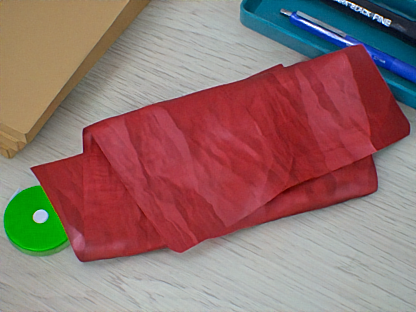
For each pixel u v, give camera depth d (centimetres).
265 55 86.4
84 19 83.3
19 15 83.5
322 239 78.9
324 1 87.4
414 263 78.0
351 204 80.3
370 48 85.0
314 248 78.6
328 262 78.1
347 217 79.8
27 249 77.6
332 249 78.6
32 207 78.9
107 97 84.6
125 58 86.3
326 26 85.7
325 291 77.1
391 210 80.0
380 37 86.9
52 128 83.3
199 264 78.0
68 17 83.4
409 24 85.3
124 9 84.0
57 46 82.1
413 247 78.6
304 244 78.8
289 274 77.7
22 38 82.5
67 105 84.3
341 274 77.7
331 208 80.1
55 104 80.6
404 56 86.0
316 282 77.4
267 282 77.4
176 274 77.7
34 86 80.5
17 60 81.6
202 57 86.4
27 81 80.7
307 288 77.2
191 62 86.1
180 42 87.0
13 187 81.0
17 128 78.8
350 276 77.6
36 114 79.4
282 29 85.1
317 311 76.4
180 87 85.0
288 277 77.6
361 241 78.9
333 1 86.9
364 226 79.4
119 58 86.3
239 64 86.0
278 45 86.9
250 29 87.4
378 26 86.1
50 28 82.9
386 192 80.7
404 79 85.0
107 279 77.5
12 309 76.5
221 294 77.0
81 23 83.1
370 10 86.1
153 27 87.7
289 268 77.9
